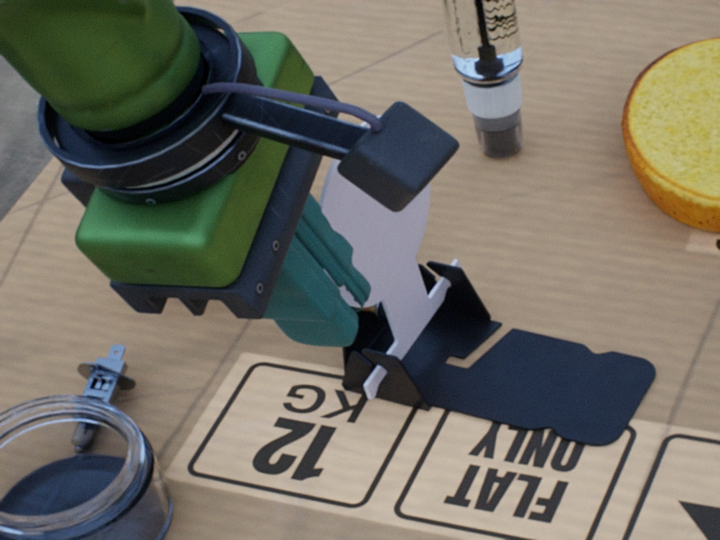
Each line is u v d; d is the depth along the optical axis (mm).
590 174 805
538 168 814
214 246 562
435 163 524
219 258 566
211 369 748
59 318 786
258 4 945
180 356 757
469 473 684
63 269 810
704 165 759
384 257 689
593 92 850
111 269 584
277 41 595
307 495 688
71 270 809
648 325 729
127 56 523
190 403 735
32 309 793
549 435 693
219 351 755
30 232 834
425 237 790
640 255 761
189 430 724
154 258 568
